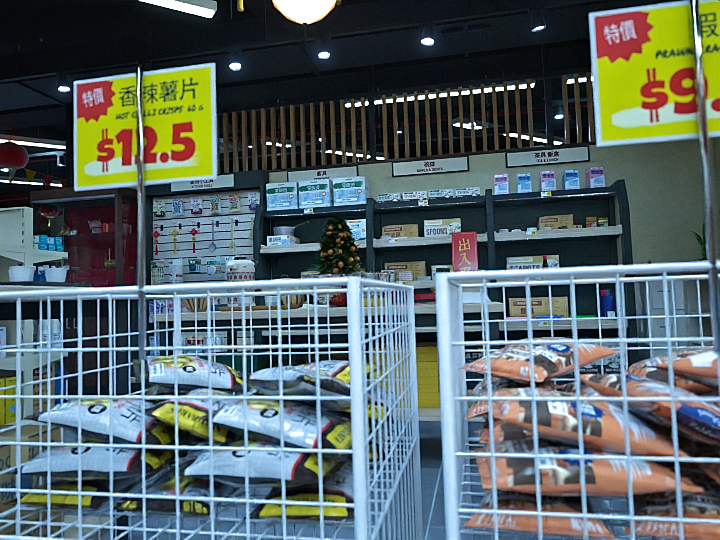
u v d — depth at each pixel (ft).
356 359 2.198
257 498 6.935
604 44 2.099
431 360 8.250
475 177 15.147
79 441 2.460
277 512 2.443
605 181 14.441
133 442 2.668
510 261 14.366
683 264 1.984
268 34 13.228
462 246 9.640
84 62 14.264
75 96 2.580
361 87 18.025
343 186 14.926
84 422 2.716
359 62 14.170
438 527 5.874
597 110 2.093
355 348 2.200
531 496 2.325
